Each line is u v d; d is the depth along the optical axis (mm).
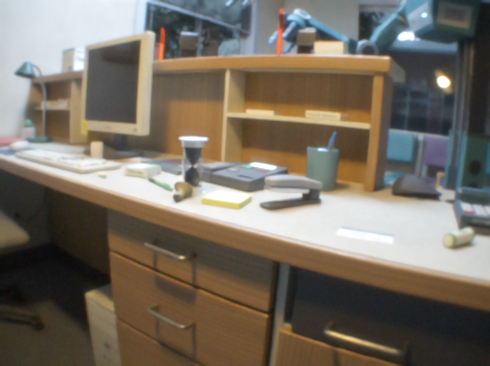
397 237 566
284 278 598
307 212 694
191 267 680
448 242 515
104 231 1713
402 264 454
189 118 1333
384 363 495
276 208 698
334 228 603
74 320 1465
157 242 722
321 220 646
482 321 411
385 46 1448
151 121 1441
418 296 438
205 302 673
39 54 1802
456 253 493
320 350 553
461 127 1261
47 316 1453
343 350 533
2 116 1686
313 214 682
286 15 1335
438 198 882
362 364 515
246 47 3583
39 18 1748
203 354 698
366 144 1002
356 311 513
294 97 1103
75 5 1921
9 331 1284
